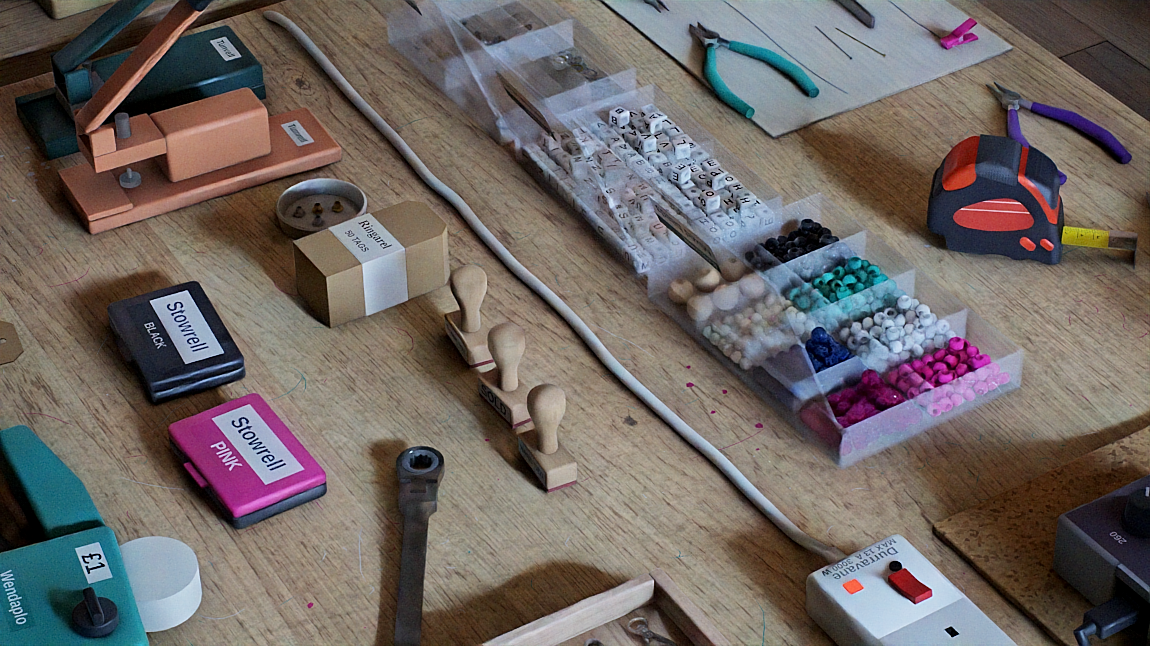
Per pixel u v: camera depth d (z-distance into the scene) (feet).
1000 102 6.076
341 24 6.385
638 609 4.754
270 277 5.584
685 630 4.691
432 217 5.519
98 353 5.387
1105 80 10.700
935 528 4.914
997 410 5.207
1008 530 4.900
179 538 4.944
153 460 5.121
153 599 4.663
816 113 6.033
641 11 6.396
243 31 6.366
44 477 4.911
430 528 4.957
